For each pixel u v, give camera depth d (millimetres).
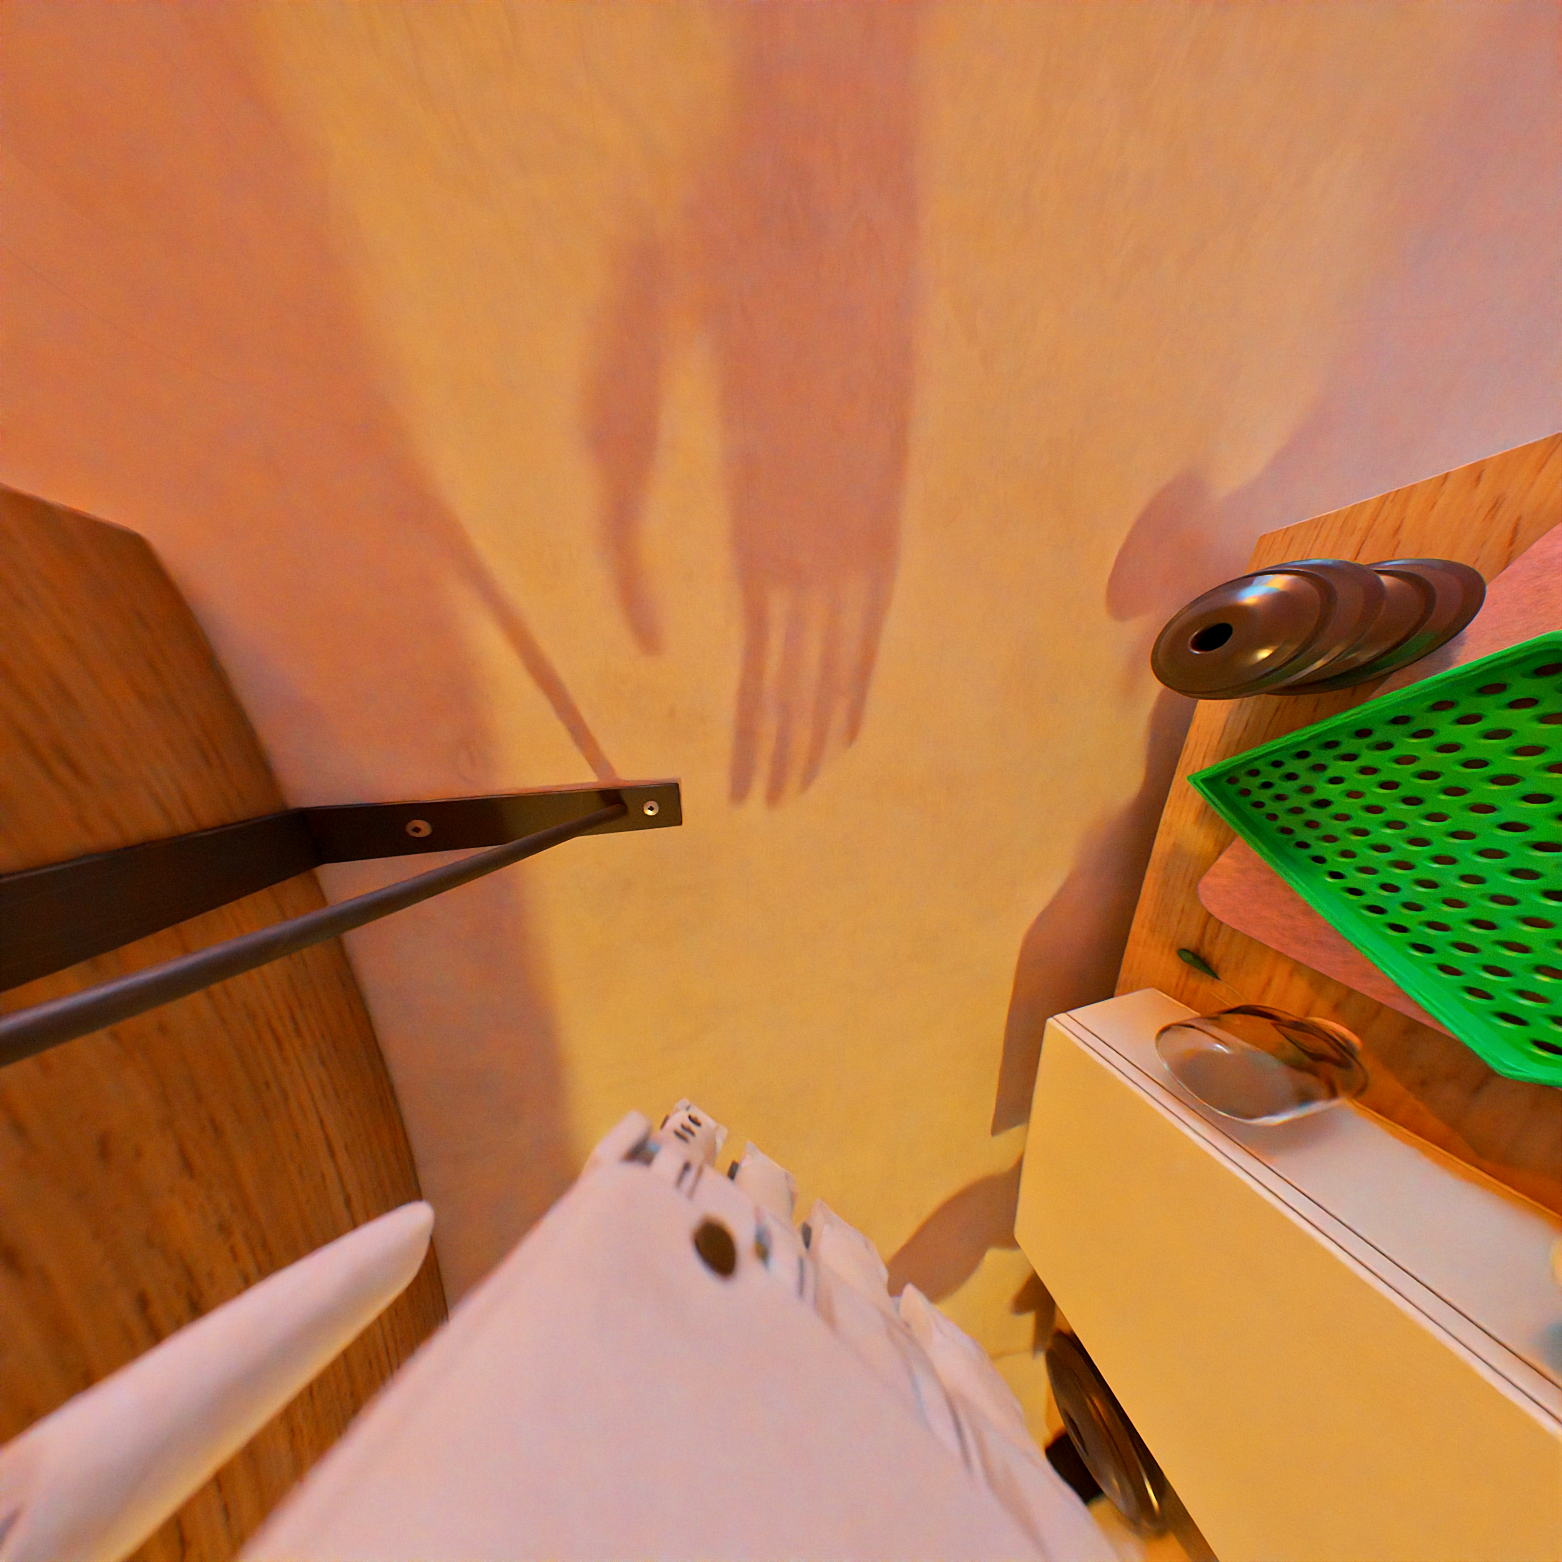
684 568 170
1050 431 207
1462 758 184
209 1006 126
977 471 200
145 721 119
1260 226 214
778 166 151
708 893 214
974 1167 373
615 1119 233
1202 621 183
